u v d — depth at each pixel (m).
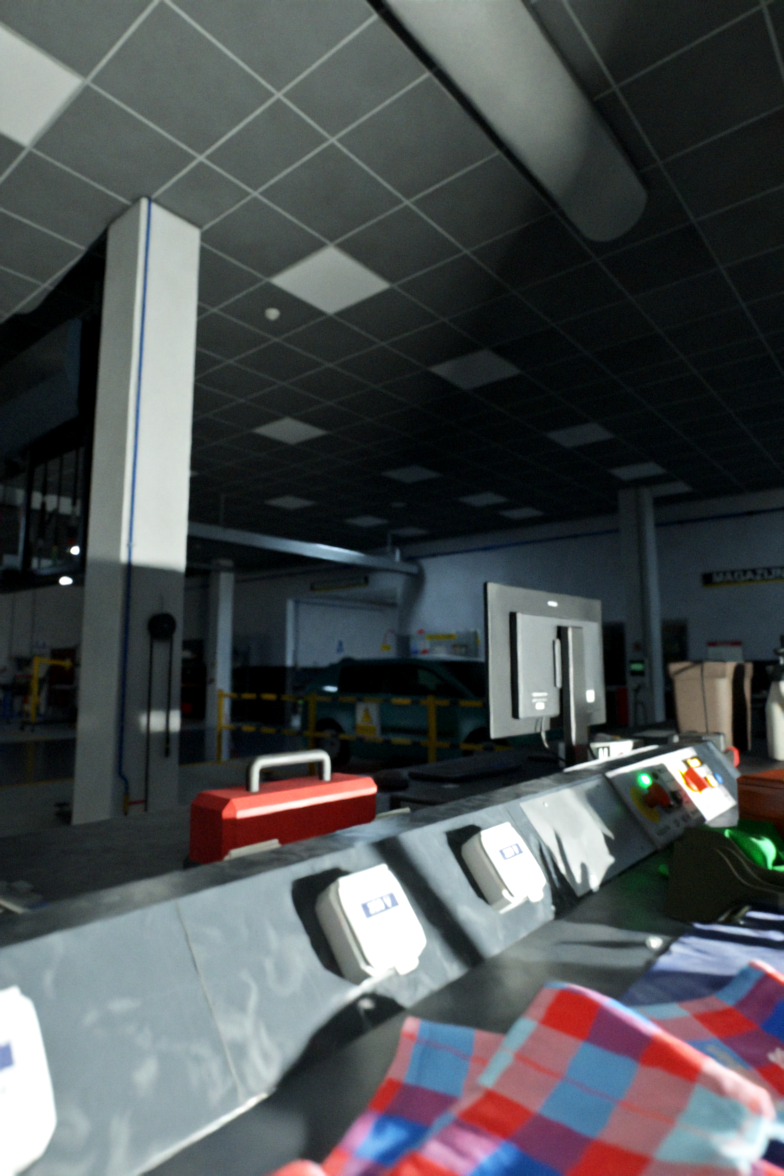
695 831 0.782
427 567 13.826
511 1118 0.390
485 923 0.651
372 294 4.741
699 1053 0.416
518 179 3.615
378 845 0.636
